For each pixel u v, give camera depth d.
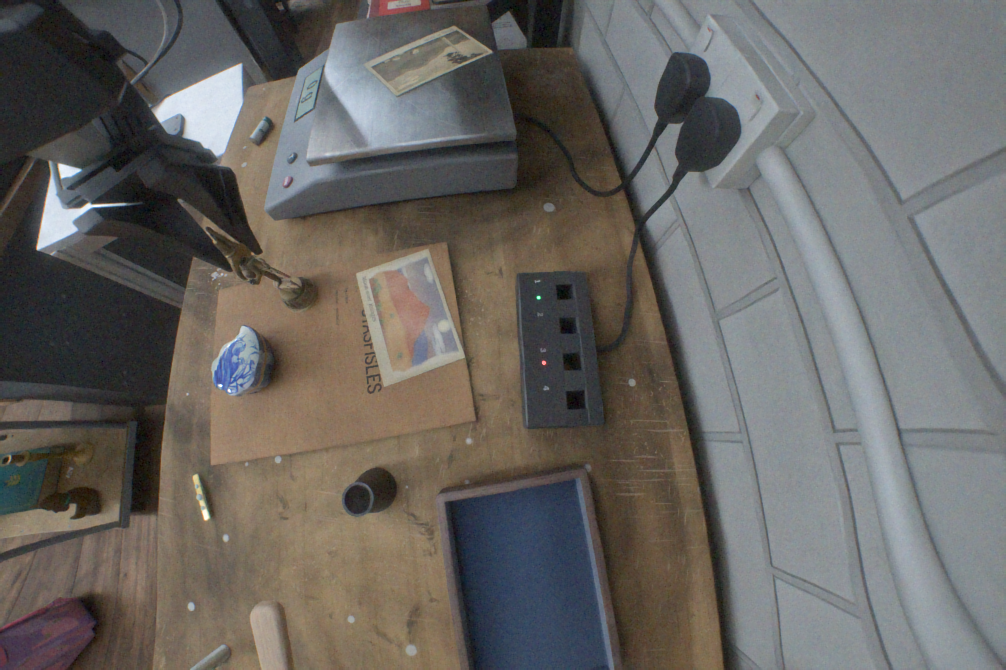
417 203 0.375
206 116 0.487
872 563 0.142
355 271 0.343
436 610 0.255
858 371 0.142
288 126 0.368
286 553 0.265
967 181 0.098
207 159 0.216
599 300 0.340
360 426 0.296
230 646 0.236
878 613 0.137
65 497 0.808
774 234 0.208
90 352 0.759
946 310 0.109
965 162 0.098
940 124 0.102
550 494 0.279
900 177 0.119
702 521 0.276
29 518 0.866
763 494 0.236
